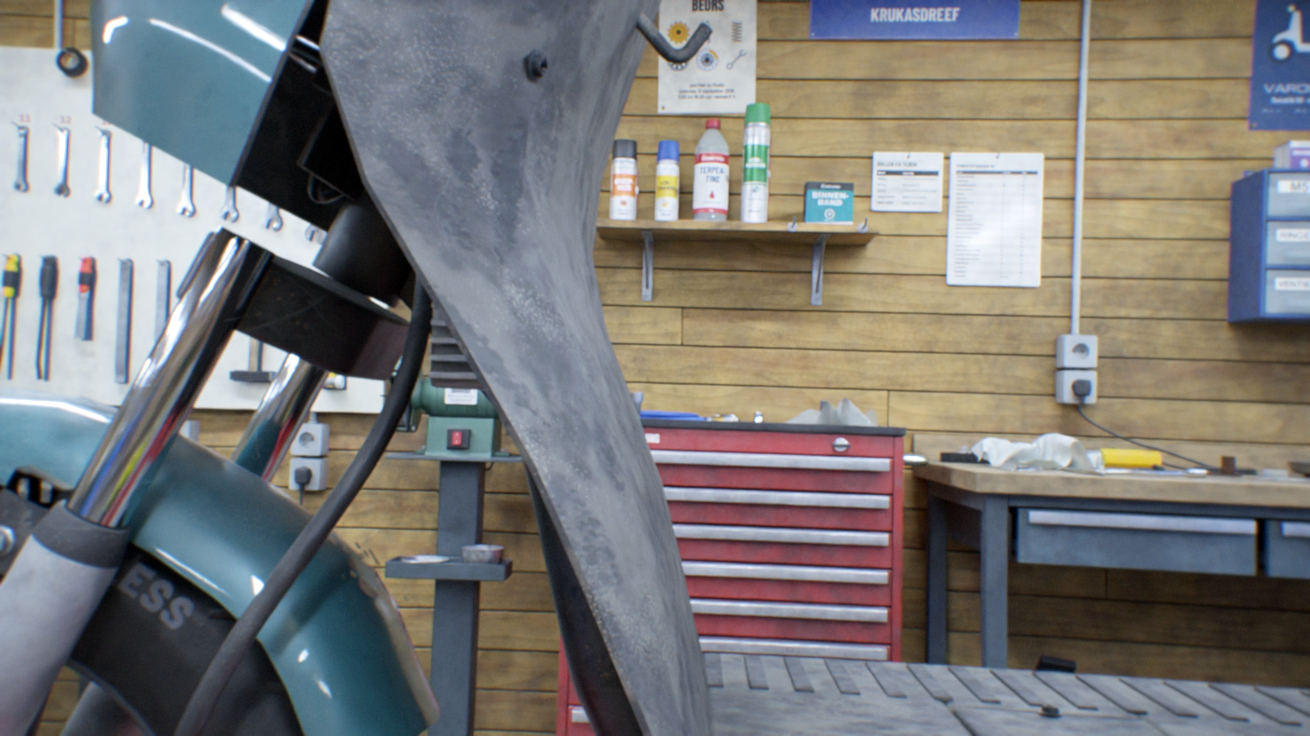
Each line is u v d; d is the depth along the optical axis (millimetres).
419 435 3059
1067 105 3021
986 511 2377
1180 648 2957
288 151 770
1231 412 2973
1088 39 3002
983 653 2382
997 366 3002
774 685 727
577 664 617
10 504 574
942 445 2977
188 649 586
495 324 458
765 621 2518
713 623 2523
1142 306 2992
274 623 579
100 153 3076
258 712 587
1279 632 2948
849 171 3037
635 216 2937
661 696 458
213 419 3084
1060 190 3012
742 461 2507
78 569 544
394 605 662
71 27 3140
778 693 706
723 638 2519
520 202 500
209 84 468
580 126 579
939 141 3030
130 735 714
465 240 466
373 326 603
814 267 3024
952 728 645
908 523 2995
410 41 465
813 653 2485
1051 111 3022
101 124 3079
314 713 576
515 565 3035
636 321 3046
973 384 3003
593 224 689
